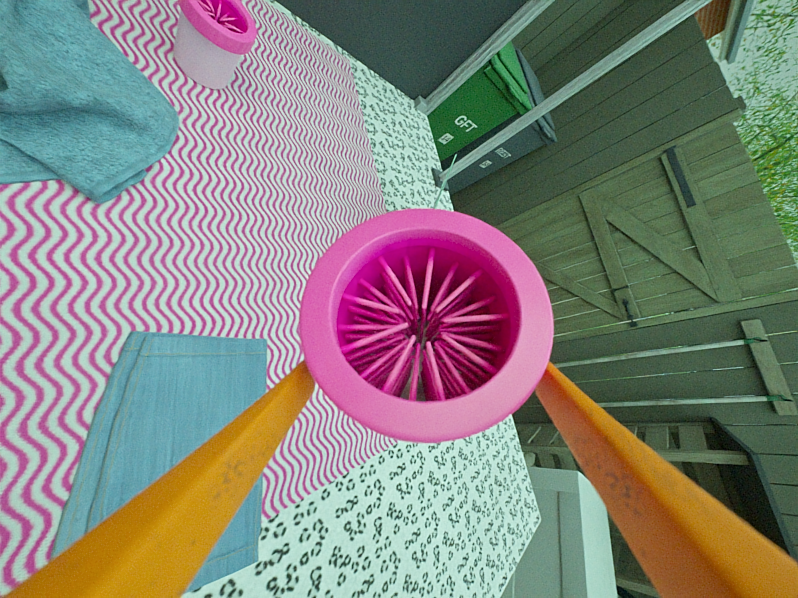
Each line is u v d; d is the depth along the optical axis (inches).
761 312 61.34
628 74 72.93
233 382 14.35
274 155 19.91
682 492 2.07
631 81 72.64
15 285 10.49
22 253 10.81
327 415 17.56
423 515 20.68
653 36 22.72
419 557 19.51
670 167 69.05
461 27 29.83
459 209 106.39
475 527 24.14
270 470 14.63
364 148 27.27
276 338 16.63
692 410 69.25
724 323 64.93
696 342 68.05
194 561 2.24
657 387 73.17
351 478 17.60
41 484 9.74
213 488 2.44
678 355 70.23
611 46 75.07
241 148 18.29
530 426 92.21
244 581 12.80
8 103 10.00
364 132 27.95
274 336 16.58
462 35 30.66
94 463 10.60
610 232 78.09
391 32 28.69
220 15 16.60
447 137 70.19
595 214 79.37
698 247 66.86
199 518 2.29
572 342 85.02
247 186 17.89
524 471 32.08
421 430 3.38
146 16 16.34
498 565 24.89
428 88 36.06
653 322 72.83
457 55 32.72
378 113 30.69
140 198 13.85
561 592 44.66
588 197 80.17
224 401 13.87
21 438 9.71
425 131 37.41
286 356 16.76
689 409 69.58
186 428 12.62
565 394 3.39
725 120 62.87
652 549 2.08
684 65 66.41
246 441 2.90
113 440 11.02
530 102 68.19
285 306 17.54
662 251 70.97
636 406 76.18
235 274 15.99
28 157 11.47
